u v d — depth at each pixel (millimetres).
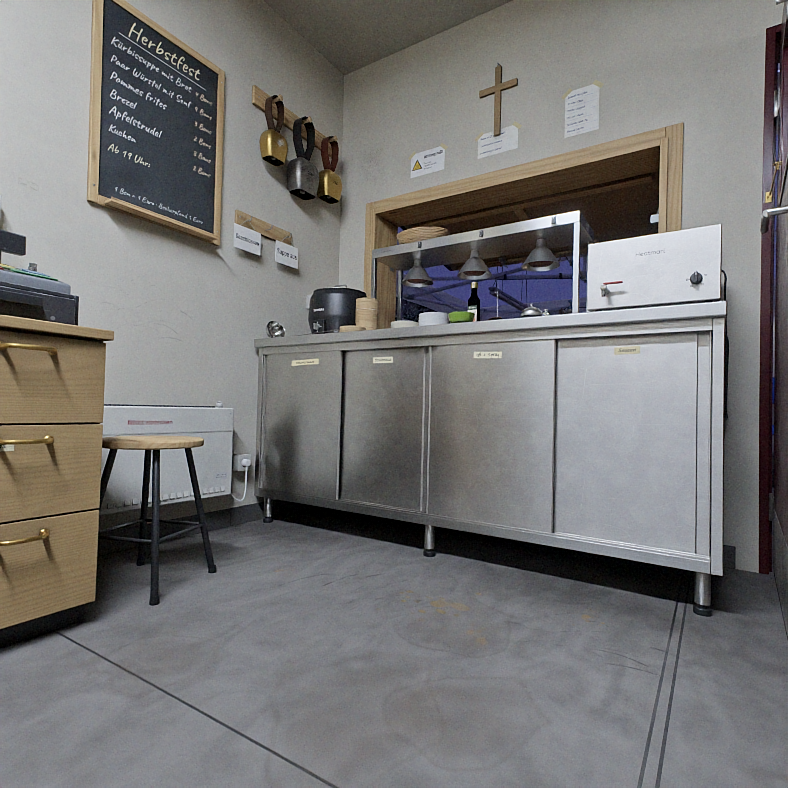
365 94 2945
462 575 1729
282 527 2344
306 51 2762
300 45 2723
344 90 3034
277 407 2382
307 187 2606
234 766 796
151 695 982
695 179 2012
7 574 1122
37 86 1682
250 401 2447
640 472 1547
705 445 1468
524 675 1088
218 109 2257
